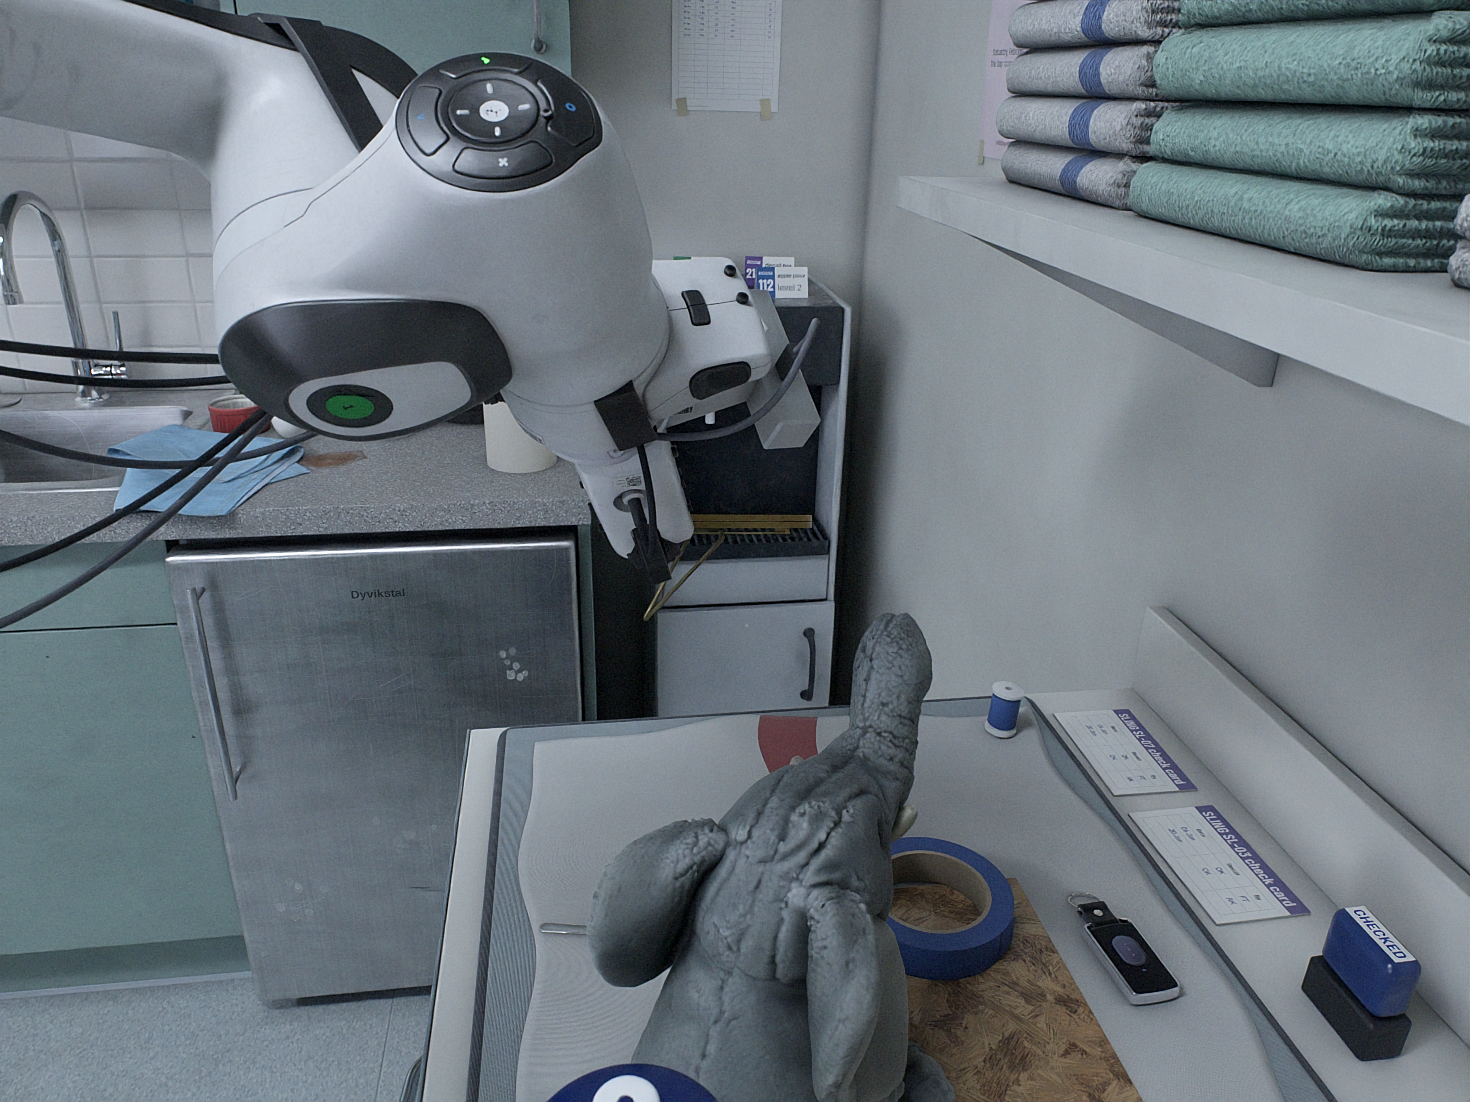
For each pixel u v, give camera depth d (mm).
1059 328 1228
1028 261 786
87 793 1584
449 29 1477
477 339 411
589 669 1629
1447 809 698
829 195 1971
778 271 1745
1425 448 705
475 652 1544
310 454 1617
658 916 499
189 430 1618
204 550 1440
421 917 1718
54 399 1848
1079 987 686
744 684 1923
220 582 1444
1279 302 390
